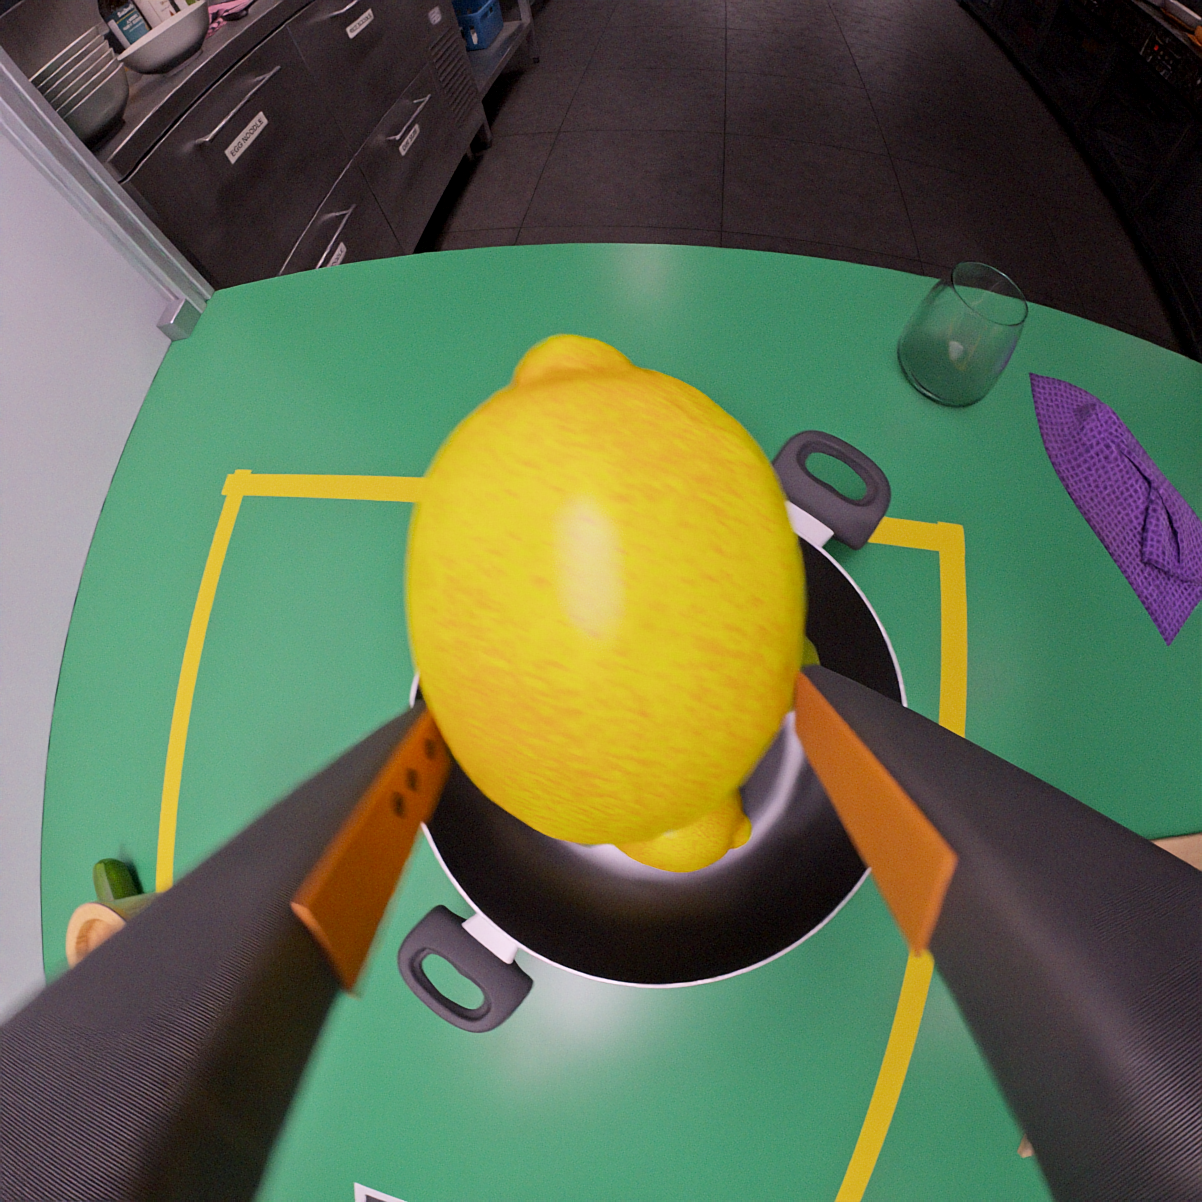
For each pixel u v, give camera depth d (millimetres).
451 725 88
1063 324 409
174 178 526
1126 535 348
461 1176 277
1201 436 361
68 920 356
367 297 496
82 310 392
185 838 370
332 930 55
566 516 71
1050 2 1131
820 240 1317
